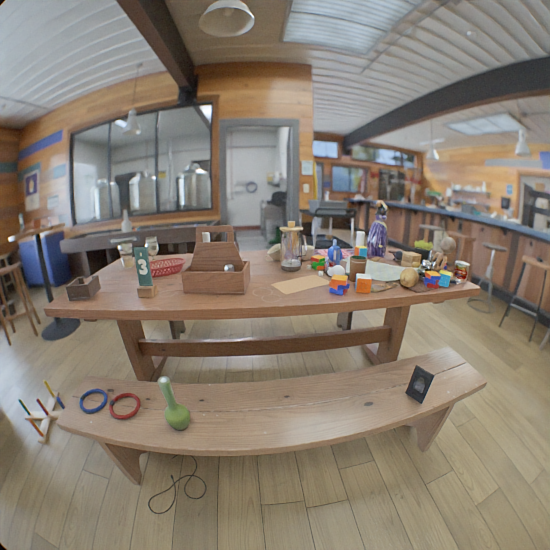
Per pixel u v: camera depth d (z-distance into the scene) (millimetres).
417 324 2027
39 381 1029
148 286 829
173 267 1071
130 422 585
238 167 6955
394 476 743
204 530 520
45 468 479
